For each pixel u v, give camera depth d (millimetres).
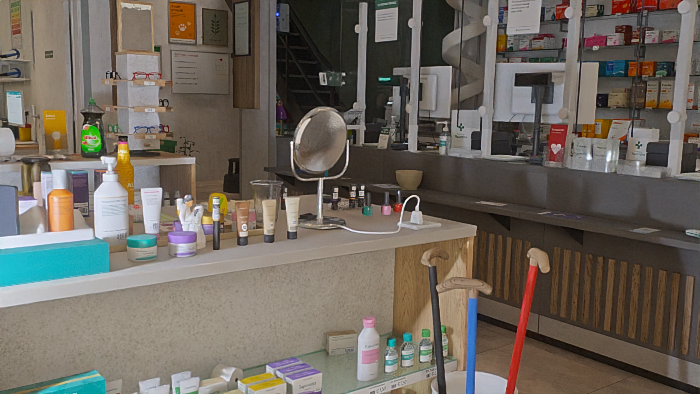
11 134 3150
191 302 1836
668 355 3077
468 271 2019
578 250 3396
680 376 3042
